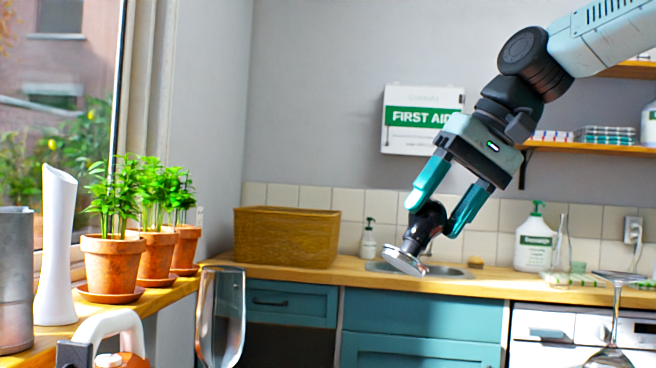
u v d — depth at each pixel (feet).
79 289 3.930
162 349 6.204
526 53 2.299
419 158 8.949
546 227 8.220
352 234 9.046
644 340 6.673
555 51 2.232
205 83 7.096
